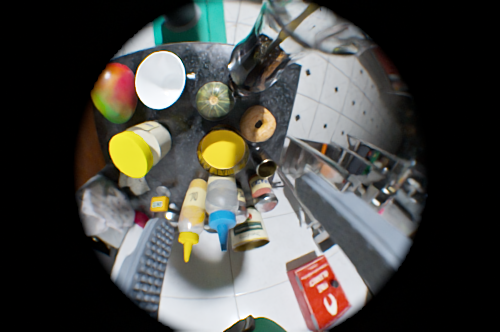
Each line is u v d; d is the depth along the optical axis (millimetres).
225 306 197
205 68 142
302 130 957
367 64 531
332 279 228
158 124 167
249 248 394
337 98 795
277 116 235
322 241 432
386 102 889
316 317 123
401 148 2402
